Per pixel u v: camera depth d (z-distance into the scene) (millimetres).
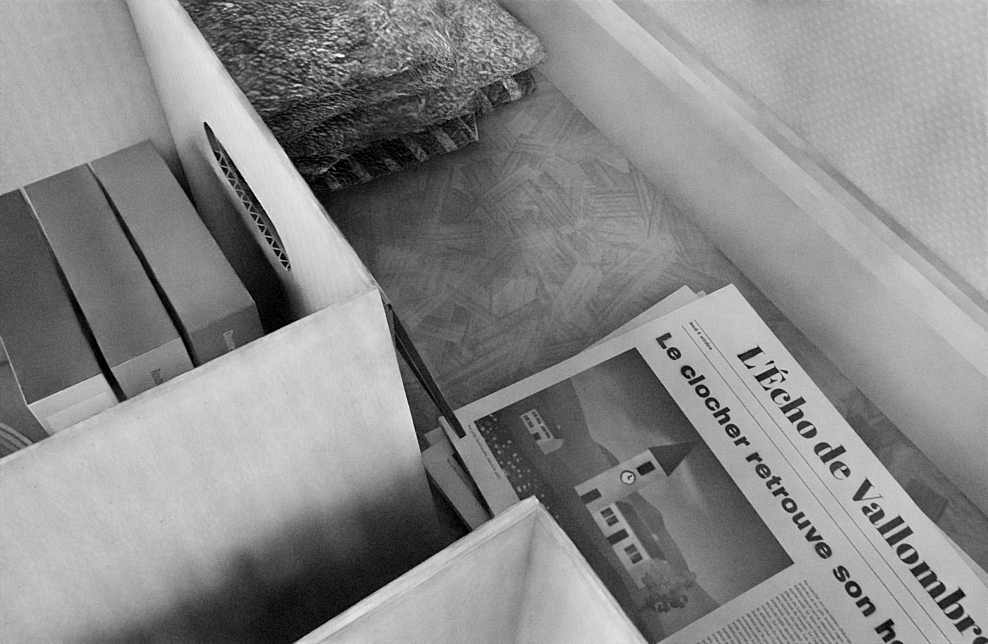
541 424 532
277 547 301
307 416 277
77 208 387
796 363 563
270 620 318
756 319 580
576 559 232
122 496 256
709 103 586
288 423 274
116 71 465
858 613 478
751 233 604
